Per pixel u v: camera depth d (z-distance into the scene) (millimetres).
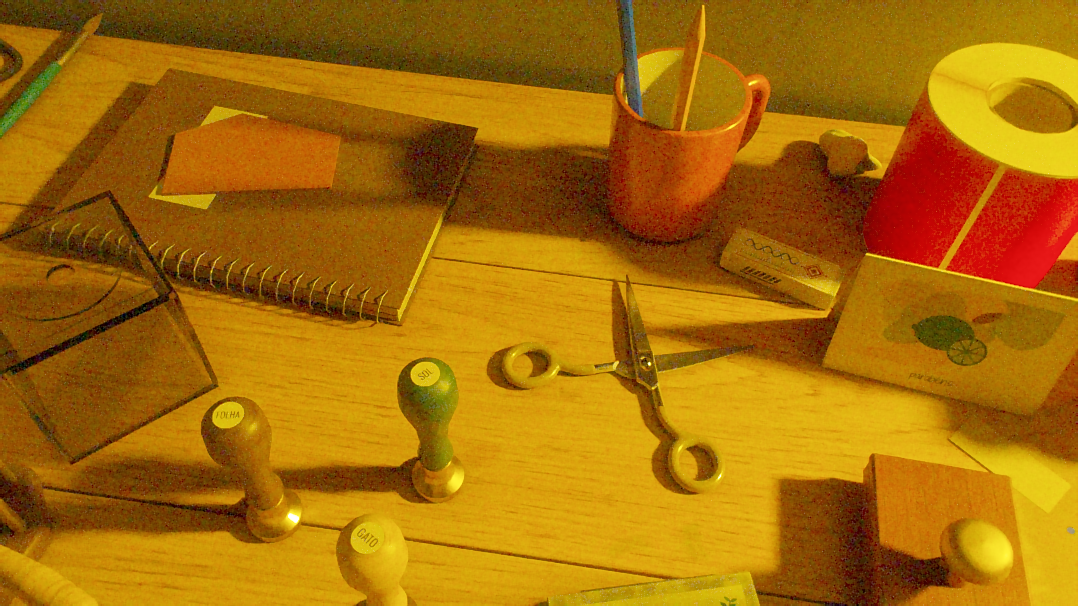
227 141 545
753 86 504
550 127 588
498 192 551
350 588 398
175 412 450
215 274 496
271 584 398
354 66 622
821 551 413
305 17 618
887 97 601
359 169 537
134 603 392
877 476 408
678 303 500
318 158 538
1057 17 541
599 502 426
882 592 376
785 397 464
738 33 578
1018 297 421
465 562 406
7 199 537
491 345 480
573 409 457
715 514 423
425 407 356
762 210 546
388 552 315
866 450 446
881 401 464
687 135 455
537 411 455
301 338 480
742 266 507
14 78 604
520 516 420
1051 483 437
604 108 601
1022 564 385
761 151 579
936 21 553
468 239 526
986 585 358
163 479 428
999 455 446
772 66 594
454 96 605
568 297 501
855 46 574
